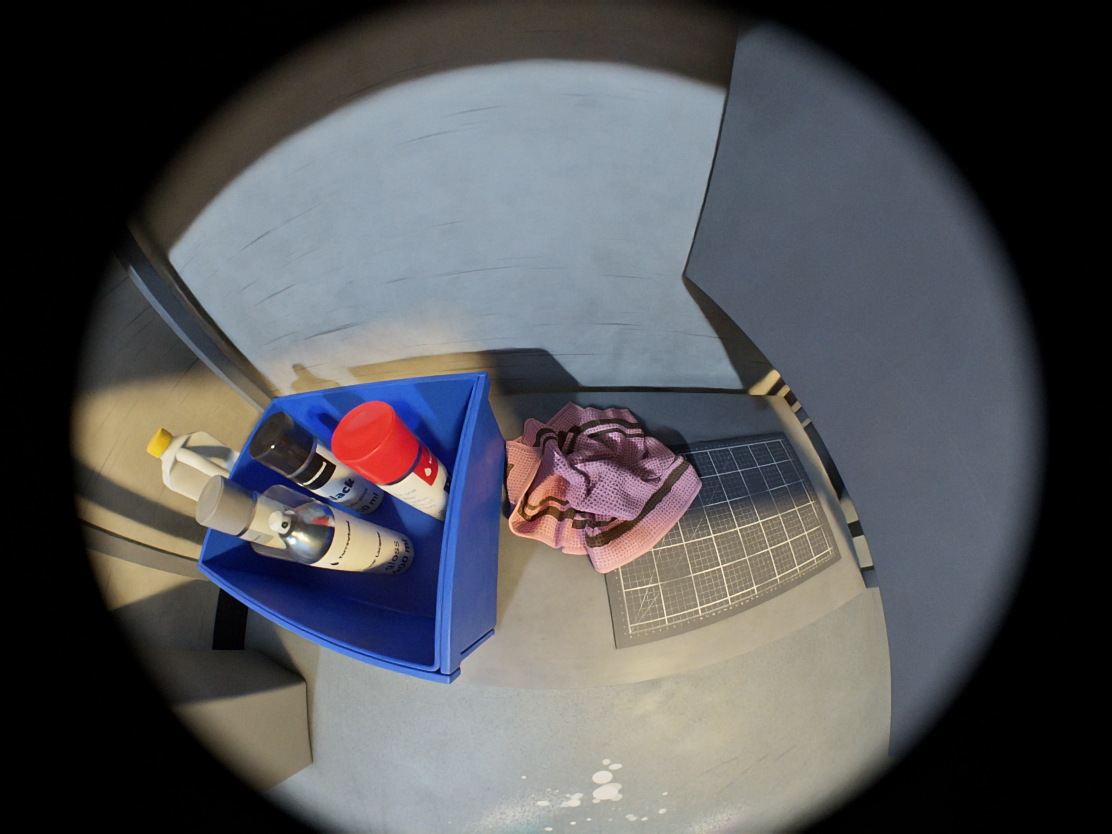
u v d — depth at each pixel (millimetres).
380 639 132
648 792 135
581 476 314
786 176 70
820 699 181
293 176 108
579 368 471
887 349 55
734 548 293
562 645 234
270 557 210
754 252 126
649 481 324
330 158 112
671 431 420
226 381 283
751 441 402
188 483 137
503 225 241
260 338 297
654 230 246
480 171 178
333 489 241
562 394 470
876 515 62
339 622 141
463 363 444
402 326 357
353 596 243
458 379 258
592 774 176
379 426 167
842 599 212
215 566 117
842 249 61
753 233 120
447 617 128
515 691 290
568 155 168
